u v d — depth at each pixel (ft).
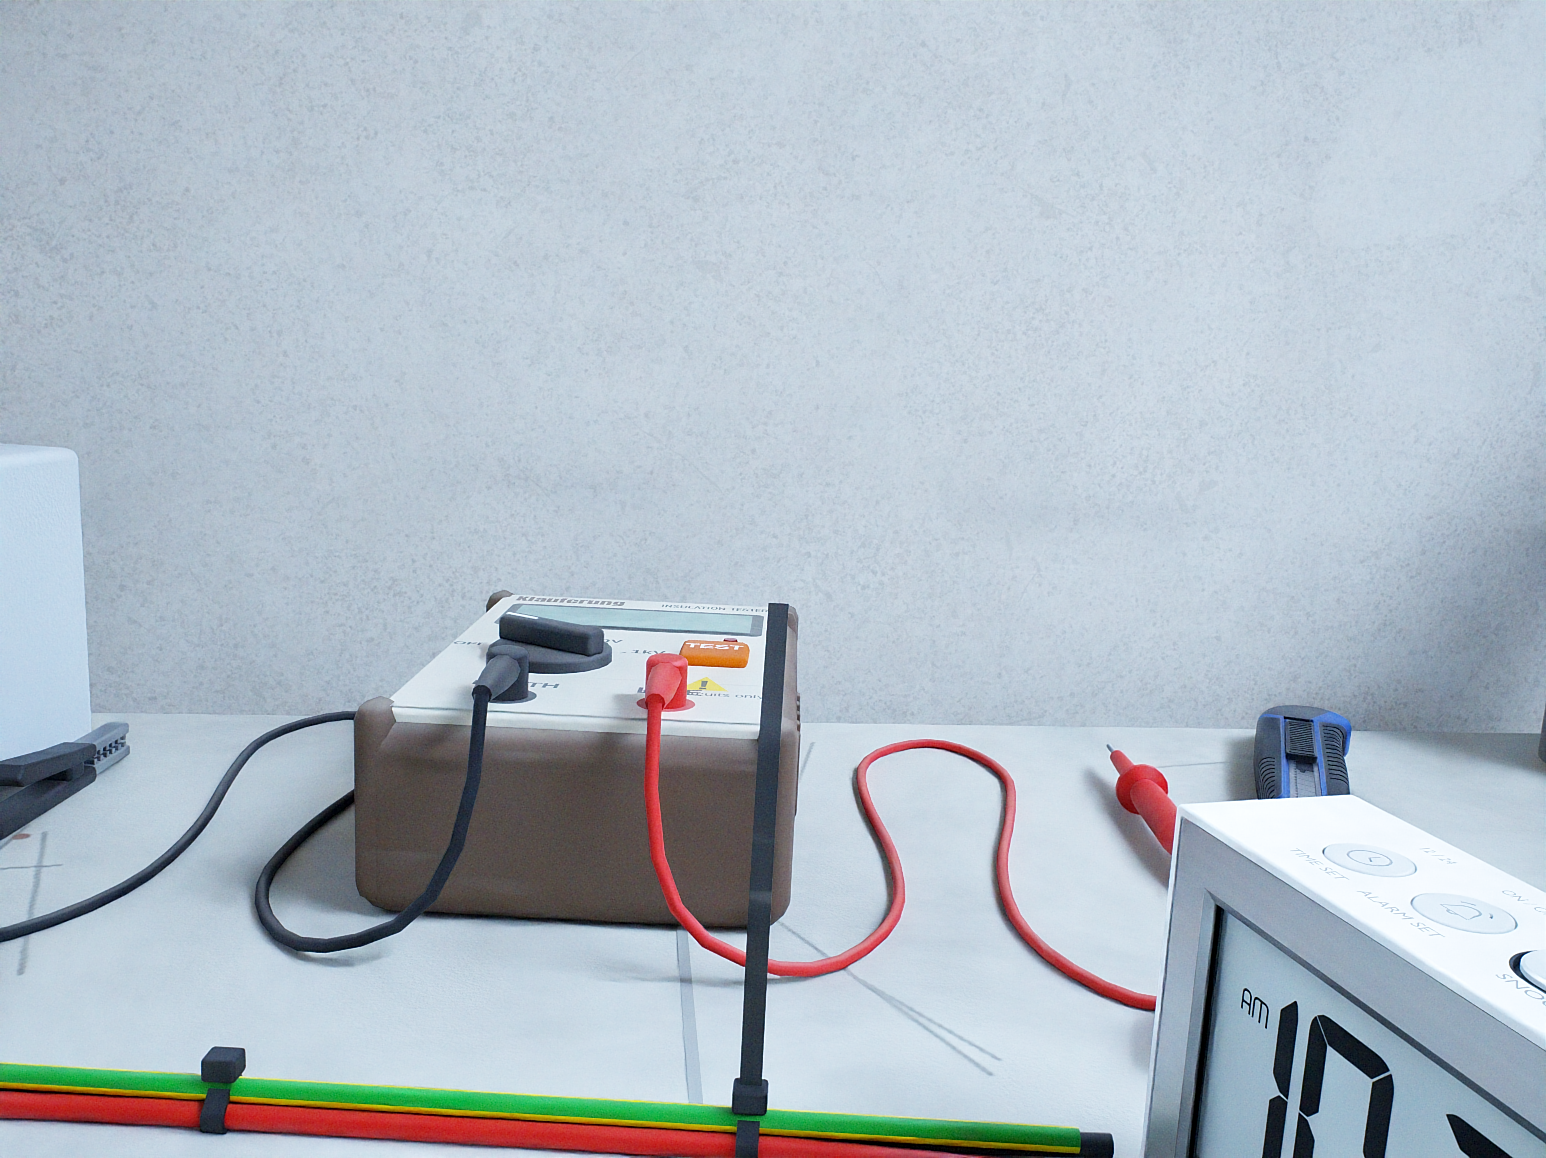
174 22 1.747
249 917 1.168
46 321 1.798
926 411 1.951
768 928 0.850
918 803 1.538
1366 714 2.124
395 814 1.153
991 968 1.139
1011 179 1.904
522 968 1.099
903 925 1.215
